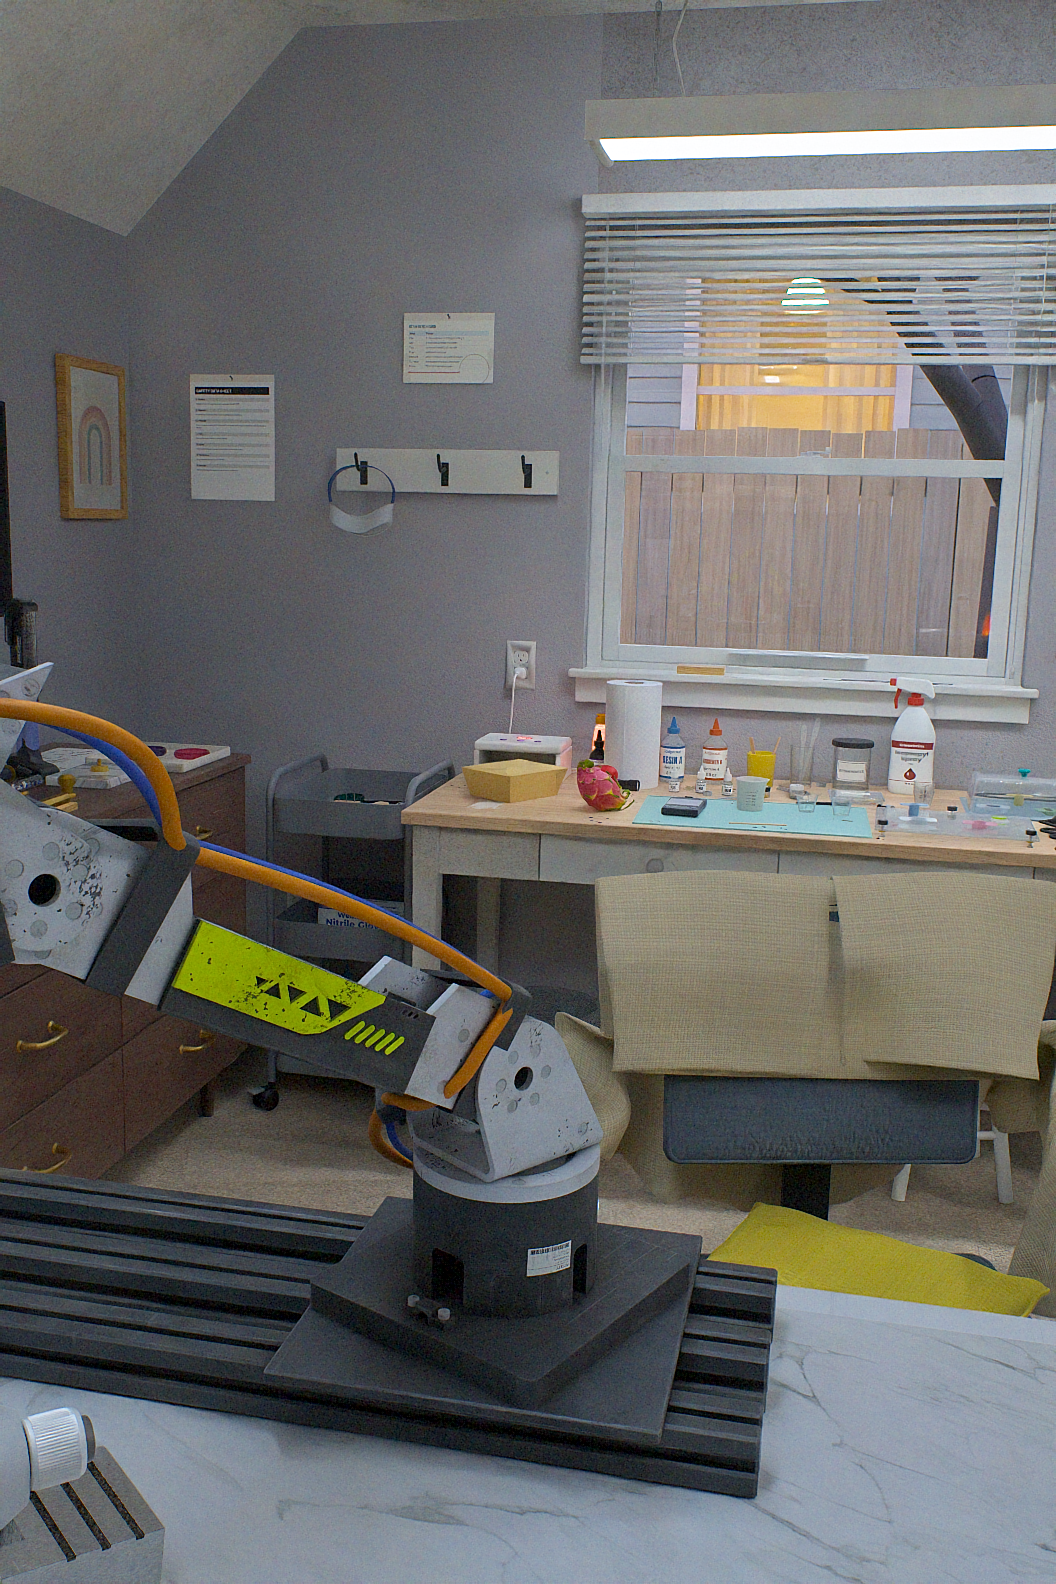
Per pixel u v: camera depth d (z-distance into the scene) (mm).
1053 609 3203
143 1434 687
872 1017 1742
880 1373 751
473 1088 668
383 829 3134
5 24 2611
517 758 3385
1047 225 3050
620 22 3183
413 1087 647
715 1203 2913
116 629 3572
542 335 3333
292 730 3626
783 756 3382
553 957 3584
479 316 3352
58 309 3223
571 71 3222
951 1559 616
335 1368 681
